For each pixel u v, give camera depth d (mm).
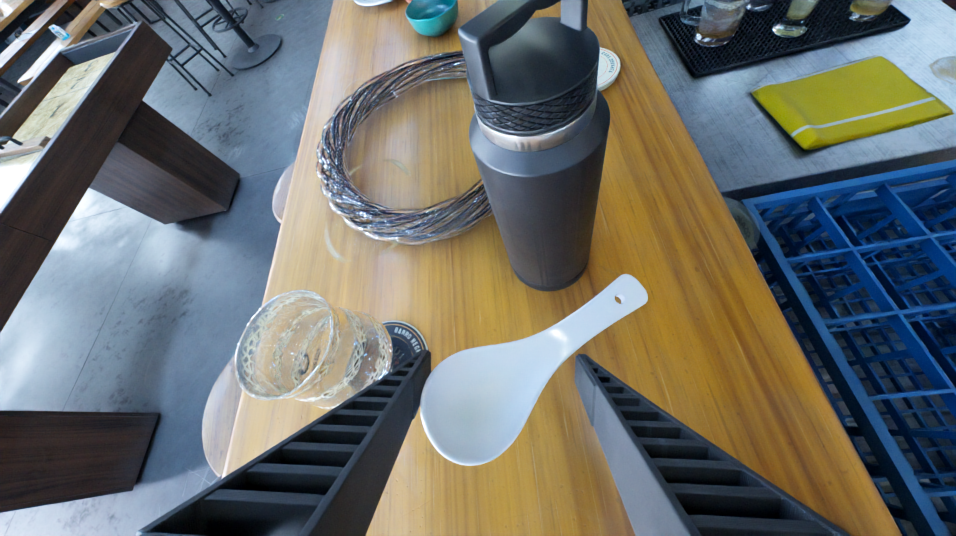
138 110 1761
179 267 2068
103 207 2561
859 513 236
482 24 141
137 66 1750
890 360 499
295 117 2534
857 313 546
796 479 251
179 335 1823
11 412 1177
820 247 606
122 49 1694
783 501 72
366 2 727
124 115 1649
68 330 2034
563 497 277
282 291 441
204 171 2069
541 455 294
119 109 1633
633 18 872
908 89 602
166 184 1930
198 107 2946
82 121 1483
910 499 343
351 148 543
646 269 347
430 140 510
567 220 236
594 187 225
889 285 515
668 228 362
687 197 374
